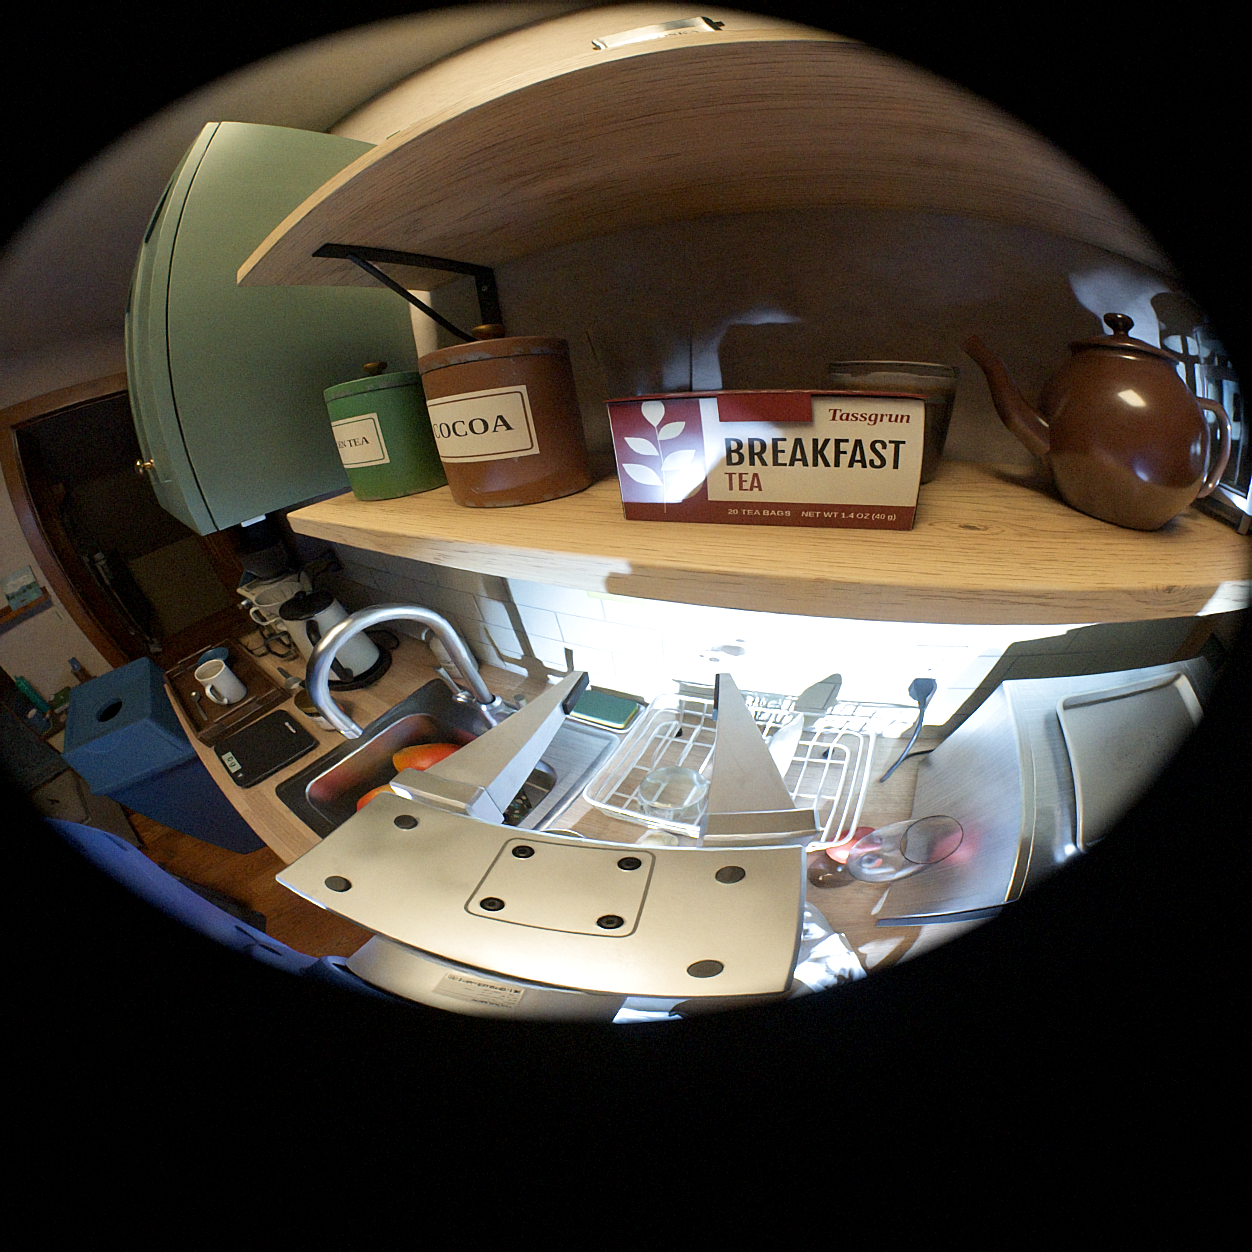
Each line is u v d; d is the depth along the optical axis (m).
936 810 0.175
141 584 2.684
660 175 0.163
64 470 1.283
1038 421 0.122
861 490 0.142
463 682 0.664
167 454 0.235
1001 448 0.220
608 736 0.502
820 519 0.156
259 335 0.280
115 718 0.422
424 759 0.497
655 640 0.487
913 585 0.103
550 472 0.240
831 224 0.198
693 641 0.459
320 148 0.197
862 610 0.116
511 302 0.369
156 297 0.169
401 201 0.163
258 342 0.282
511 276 0.353
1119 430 0.067
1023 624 0.083
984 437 0.226
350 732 0.317
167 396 0.219
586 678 0.176
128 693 0.544
